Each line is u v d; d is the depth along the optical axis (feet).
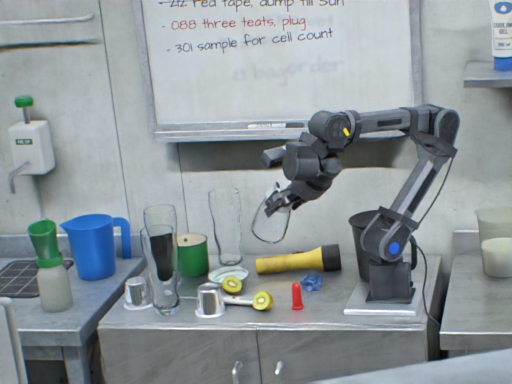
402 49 8.249
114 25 8.575
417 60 8.244
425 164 7.838
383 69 8.328
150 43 8.532
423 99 8.418
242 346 7.838
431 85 8.368
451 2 8.114
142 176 9.015
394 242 7.751
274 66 8.449
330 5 8.209
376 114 7.478
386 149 8.611
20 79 8.863
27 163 8.827
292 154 7.232
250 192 8.921
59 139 9.006
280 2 8.258
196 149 8.855
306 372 7.838
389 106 8.427
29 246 9.355
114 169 9.030
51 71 8.797
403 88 8.359
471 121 8.424
